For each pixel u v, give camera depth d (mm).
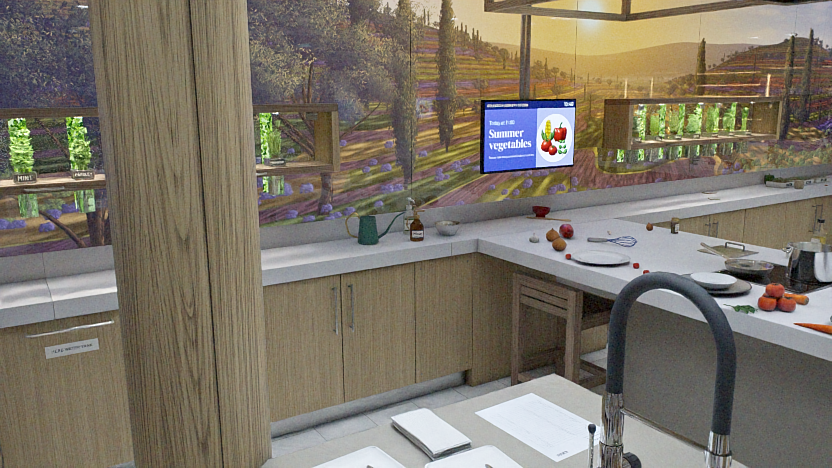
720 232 5115
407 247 3630
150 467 1451
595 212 4645
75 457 2893
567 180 4728
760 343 2751
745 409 2843
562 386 1934
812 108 6242
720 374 1008
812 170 6417
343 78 3694
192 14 1267
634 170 5082
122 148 1307
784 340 2375
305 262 3323
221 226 1368
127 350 1427
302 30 3525
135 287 1365
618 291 3000
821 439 2584
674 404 3152
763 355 2746
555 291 3387
